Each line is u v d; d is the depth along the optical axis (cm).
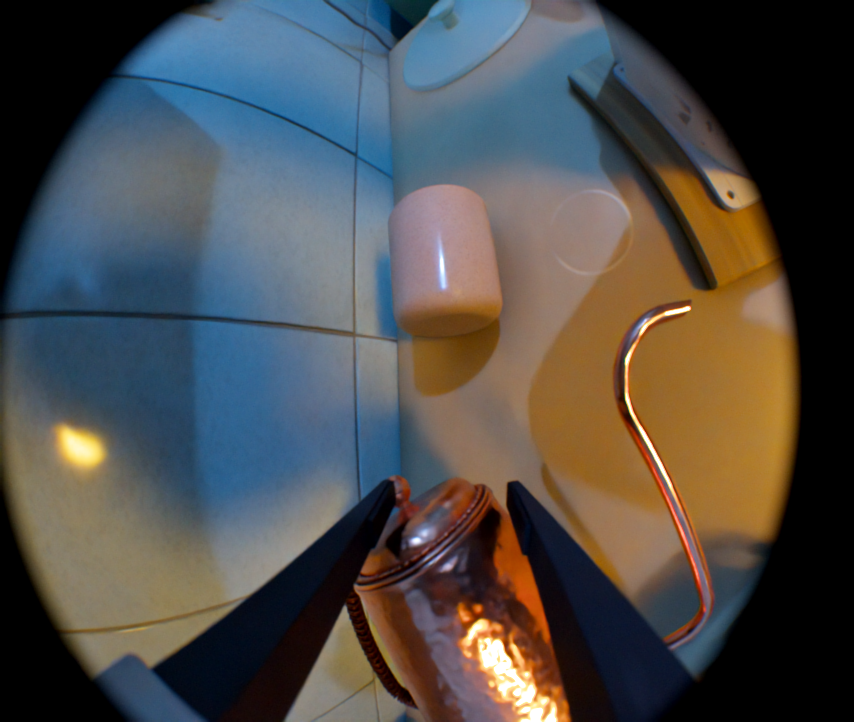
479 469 20.1
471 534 8.1
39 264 6.0
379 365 26.0
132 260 11.0
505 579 7.4
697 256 8.0
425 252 14.1
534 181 15.3
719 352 7.7
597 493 13.3
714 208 6.1
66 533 7.2
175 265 13.2
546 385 16.0
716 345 7.8
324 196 21.4
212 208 14.5
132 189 10.1
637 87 6.8
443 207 13.8
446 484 11.0
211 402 15.2
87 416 9.3
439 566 7.5
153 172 10.9
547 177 14.5
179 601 12.0
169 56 8.4
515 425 17.8
